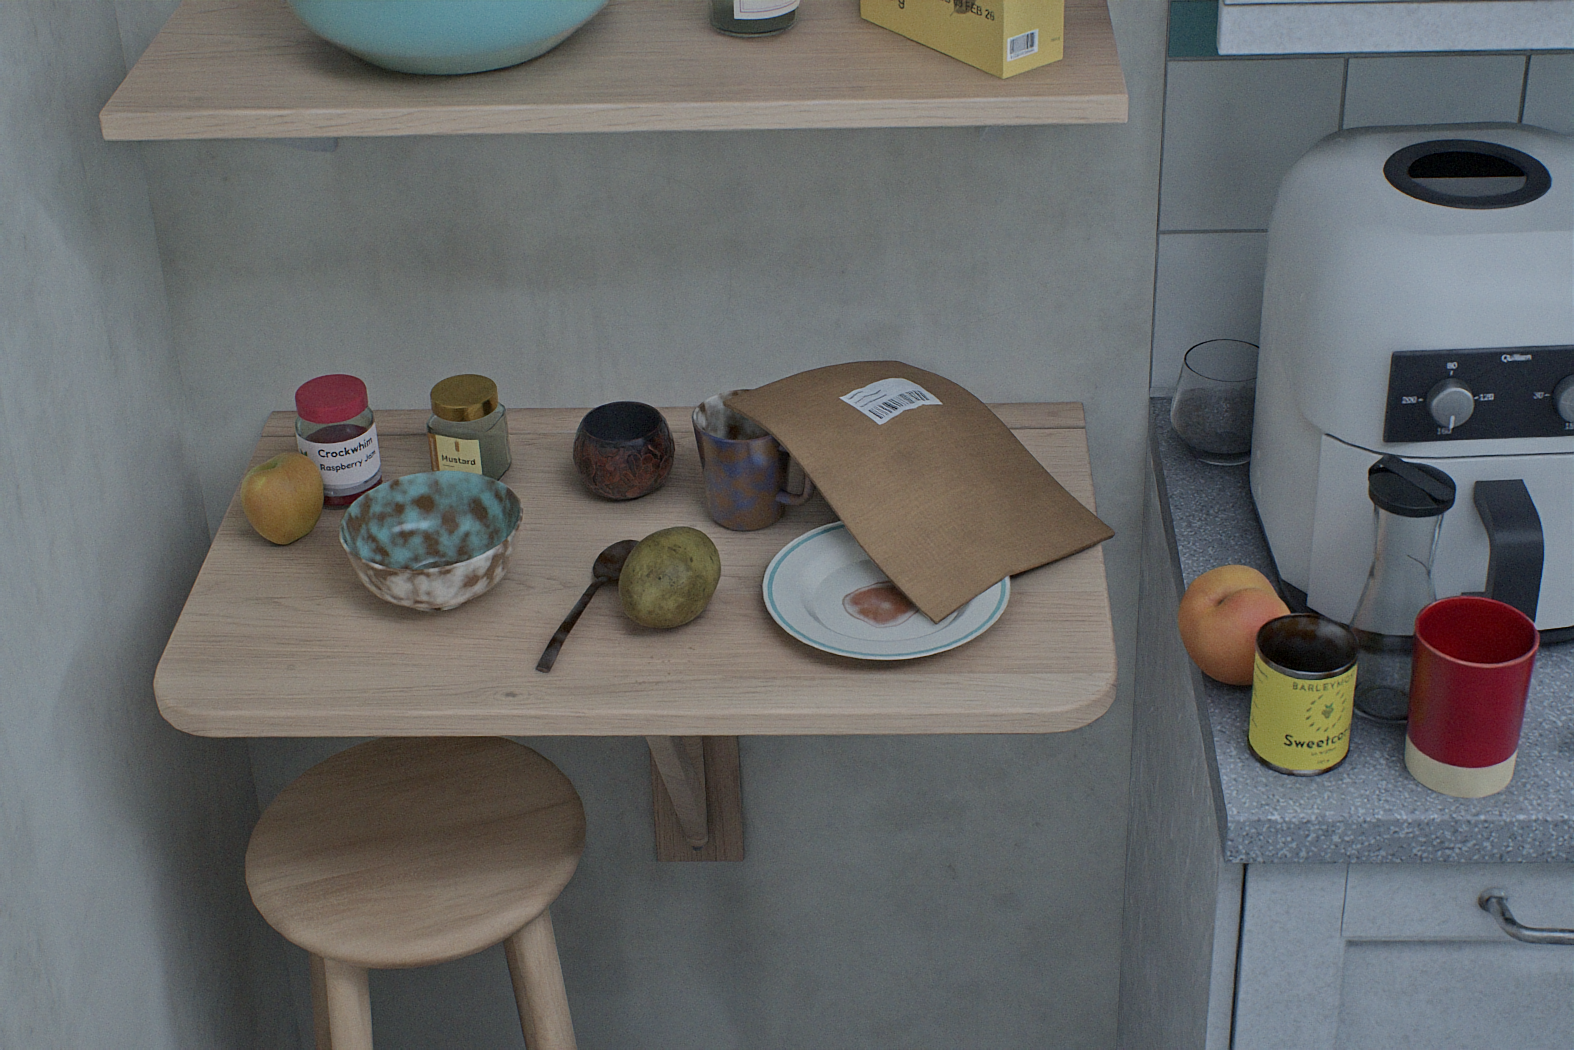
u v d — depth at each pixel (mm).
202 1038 2219
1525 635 1620
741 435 2006
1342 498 1723
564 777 2137
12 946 1752
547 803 2105
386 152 2051
